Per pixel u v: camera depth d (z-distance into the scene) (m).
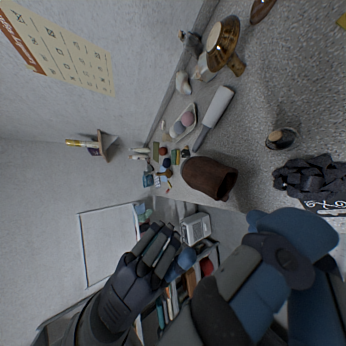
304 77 0.169
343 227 0.153
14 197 0.749
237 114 0.268
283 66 0.188
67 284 0.857
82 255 0.914
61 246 0.858
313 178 0.150
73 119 0.656
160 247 0.106
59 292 0.829
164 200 1.444
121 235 1.110
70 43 0.327
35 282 0.768
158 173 0.606
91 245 0.965
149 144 1.107
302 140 0.178
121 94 0.528
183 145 0.514
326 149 0.158
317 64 0.157
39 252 0.791
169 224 0.140
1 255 0.699
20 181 0.771
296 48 0.173
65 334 0.100
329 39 0.146
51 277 0.813
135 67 0.417
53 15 0.274
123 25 0.306
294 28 0.172
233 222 1.205
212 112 0.286
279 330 0.917
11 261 0.719
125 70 0.423
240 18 0.239
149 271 0.095
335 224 0.158
